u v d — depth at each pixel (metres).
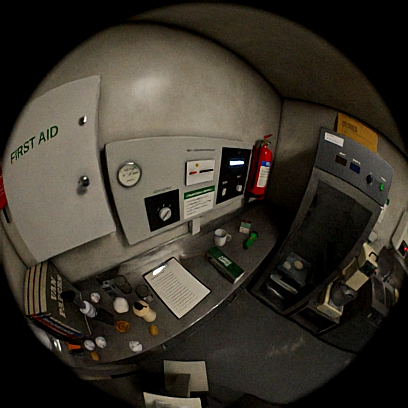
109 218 0.315
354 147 0.311
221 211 0.985
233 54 0.356
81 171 0.208
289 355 0.563
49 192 0.152
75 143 0.165
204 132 0.568
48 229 0.167
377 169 0.216
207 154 0.542
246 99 0.615
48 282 0.163
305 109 0.756
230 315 1.126
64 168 0.168
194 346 0.800
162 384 0.337
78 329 0.171
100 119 0.257
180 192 0.541
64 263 0.316
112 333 0.292
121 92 0.248
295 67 0.299
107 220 0.312
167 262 0.707
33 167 0.088
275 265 0.984
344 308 0.558
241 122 0.692
